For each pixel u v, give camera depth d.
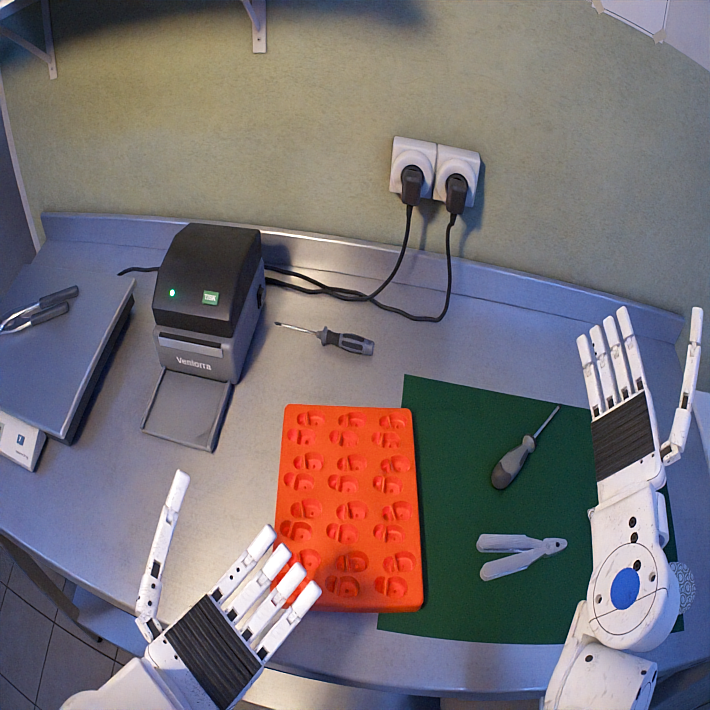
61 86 0.720
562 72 0.612
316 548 0.566
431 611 0.542
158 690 0.254
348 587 0.550
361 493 0.615
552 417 0.713
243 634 0.373
